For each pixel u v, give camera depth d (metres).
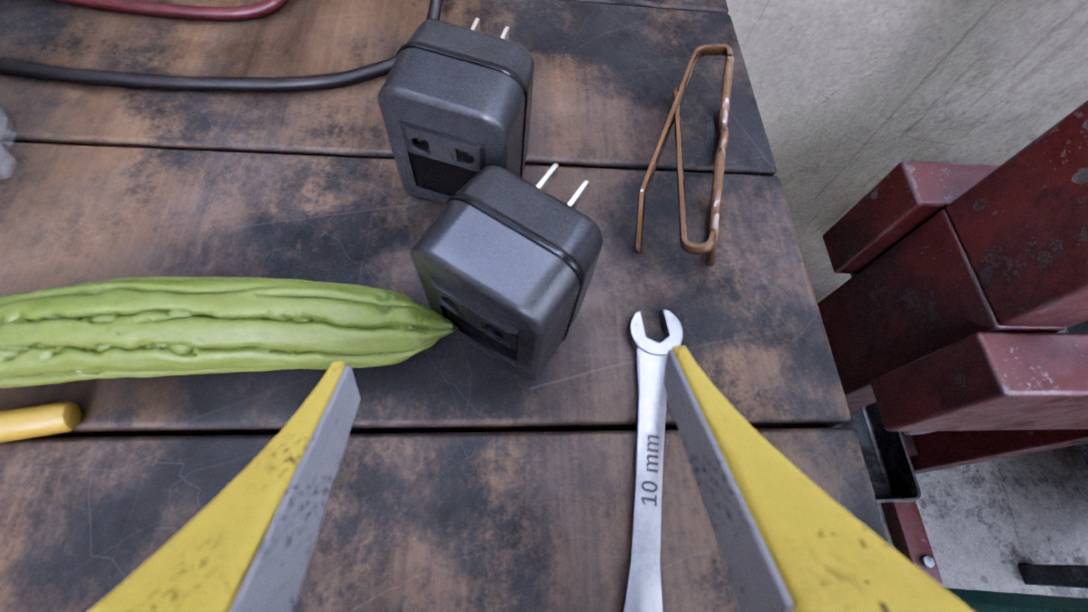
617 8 0.330
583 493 0.195
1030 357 0.303
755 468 0.097
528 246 0.158
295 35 0.289
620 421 0.210
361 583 0.175
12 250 0.215
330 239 0.233
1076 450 1.153
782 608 0.077
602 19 0.324
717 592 0.185
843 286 0.447
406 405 0.203
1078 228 0.269
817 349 0.234
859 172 0.742
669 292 0.239
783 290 0.246
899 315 0.385
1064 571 0.942
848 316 0.440
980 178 0.367
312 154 0.257
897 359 0.386
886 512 1.036
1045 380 0.297
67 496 0.177
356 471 0.190
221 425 0.193
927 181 0.360
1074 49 0.565
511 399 0.208
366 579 0.175
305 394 0.201
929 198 0.353
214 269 0.220
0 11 0.274
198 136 0.251
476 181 0.169
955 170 0.368
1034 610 0.396
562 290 0.157
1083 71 0.592
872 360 0.412
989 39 0.550
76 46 0.268
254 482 0.096
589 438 0.205
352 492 0.187
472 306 0.166
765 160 0.283
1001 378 0.295
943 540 1.034
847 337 0.441
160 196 0.234
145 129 0.249
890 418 0.373
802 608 0.075
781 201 0.271
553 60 0.302
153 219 0.228
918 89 0.608
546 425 0.208
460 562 0.180
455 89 0.187
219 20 0.286
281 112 0.263
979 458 0.845
